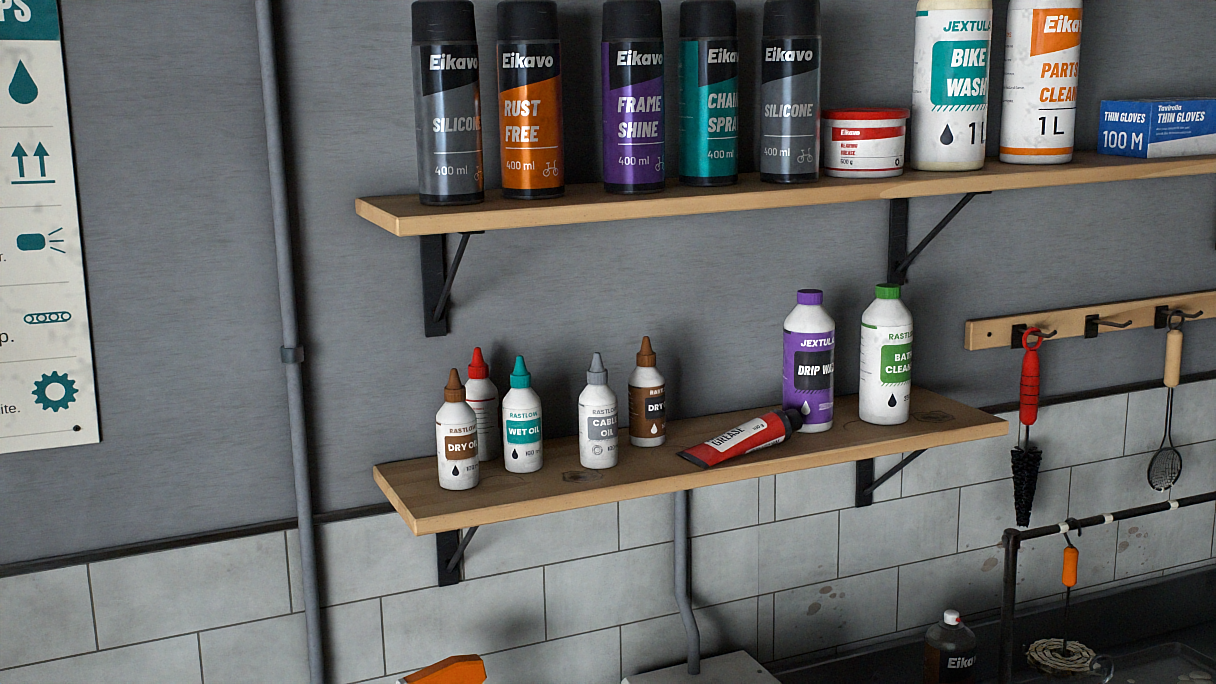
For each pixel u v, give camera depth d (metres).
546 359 1.444
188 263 1.264
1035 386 1.678
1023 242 1.692
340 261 1.325
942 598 1.762
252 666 1.375
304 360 1.331
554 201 1.249
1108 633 1.887
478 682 1.360
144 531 1.301
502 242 1.393
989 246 1.670
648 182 1.293
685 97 1.339
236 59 1.242
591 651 1.546
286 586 1.371
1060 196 1.702
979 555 1.773
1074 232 1.725
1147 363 1.832
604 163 1.309
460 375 1.406
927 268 1.637
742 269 1.525
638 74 1.265
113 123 1.209
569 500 1.279
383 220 1.197
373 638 1.425
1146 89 1.723
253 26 1.242
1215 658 1.857
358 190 1.317
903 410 1.486
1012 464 1.763
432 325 1.370
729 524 1.590
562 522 1.493
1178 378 1.786
